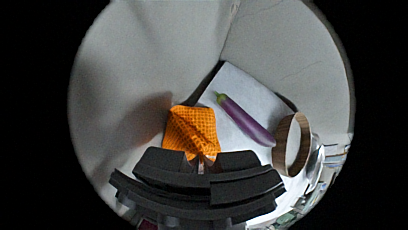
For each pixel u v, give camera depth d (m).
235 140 0.211
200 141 0.124
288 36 0.114
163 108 0.136
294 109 0.297
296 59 0.147
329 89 0.095
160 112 0.133
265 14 0.103
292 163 0.208
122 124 0.057
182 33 0.073
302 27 0.063
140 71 0.057
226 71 0.275
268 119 0.247
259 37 0.171
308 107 0.225
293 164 0.207
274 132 0.237
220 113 0.227
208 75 0.316
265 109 0.256
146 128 0.109
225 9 0.095
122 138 0.060
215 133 0.180
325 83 0.103
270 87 0.302
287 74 0.208
